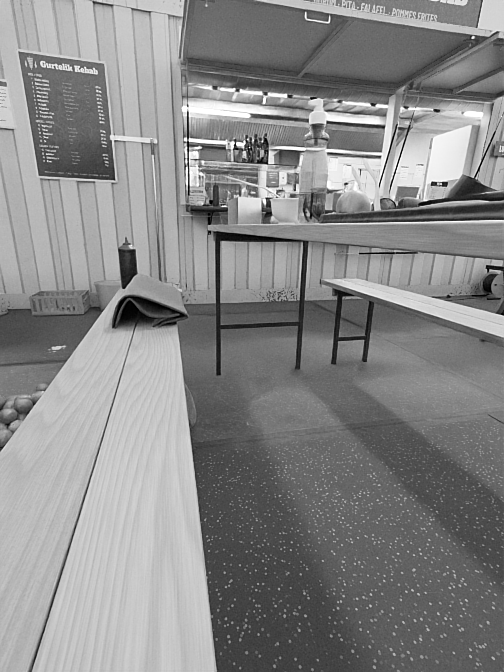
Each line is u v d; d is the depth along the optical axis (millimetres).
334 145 5724
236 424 1415
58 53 2791
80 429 524
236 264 3598
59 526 358
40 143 2919
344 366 2035
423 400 1650
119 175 3130
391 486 1096
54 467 442
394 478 1131
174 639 264
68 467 443
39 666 249
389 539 911
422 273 4147
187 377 1844
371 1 3182
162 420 550
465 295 4343
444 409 1573
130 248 1614
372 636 700
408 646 687
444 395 1706
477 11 3421
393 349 2342
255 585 788
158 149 3135
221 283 3609
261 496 1042
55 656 254
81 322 2832
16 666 249
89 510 377
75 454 467
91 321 2867
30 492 402
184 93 4580
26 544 338
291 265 3737
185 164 3325
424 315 1315
